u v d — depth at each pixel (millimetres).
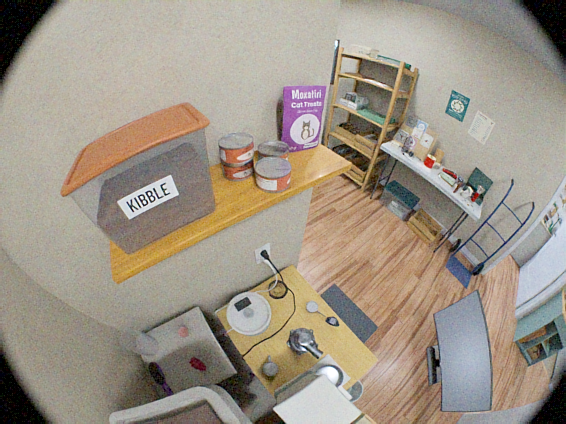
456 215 1730
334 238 1870
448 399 650
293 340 755
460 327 900
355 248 1801
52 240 200
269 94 373
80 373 167
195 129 189
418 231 1904
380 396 904
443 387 776
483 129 1092
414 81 1433
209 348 578
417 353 1103
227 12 195
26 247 135
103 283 362
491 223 1340
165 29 162
